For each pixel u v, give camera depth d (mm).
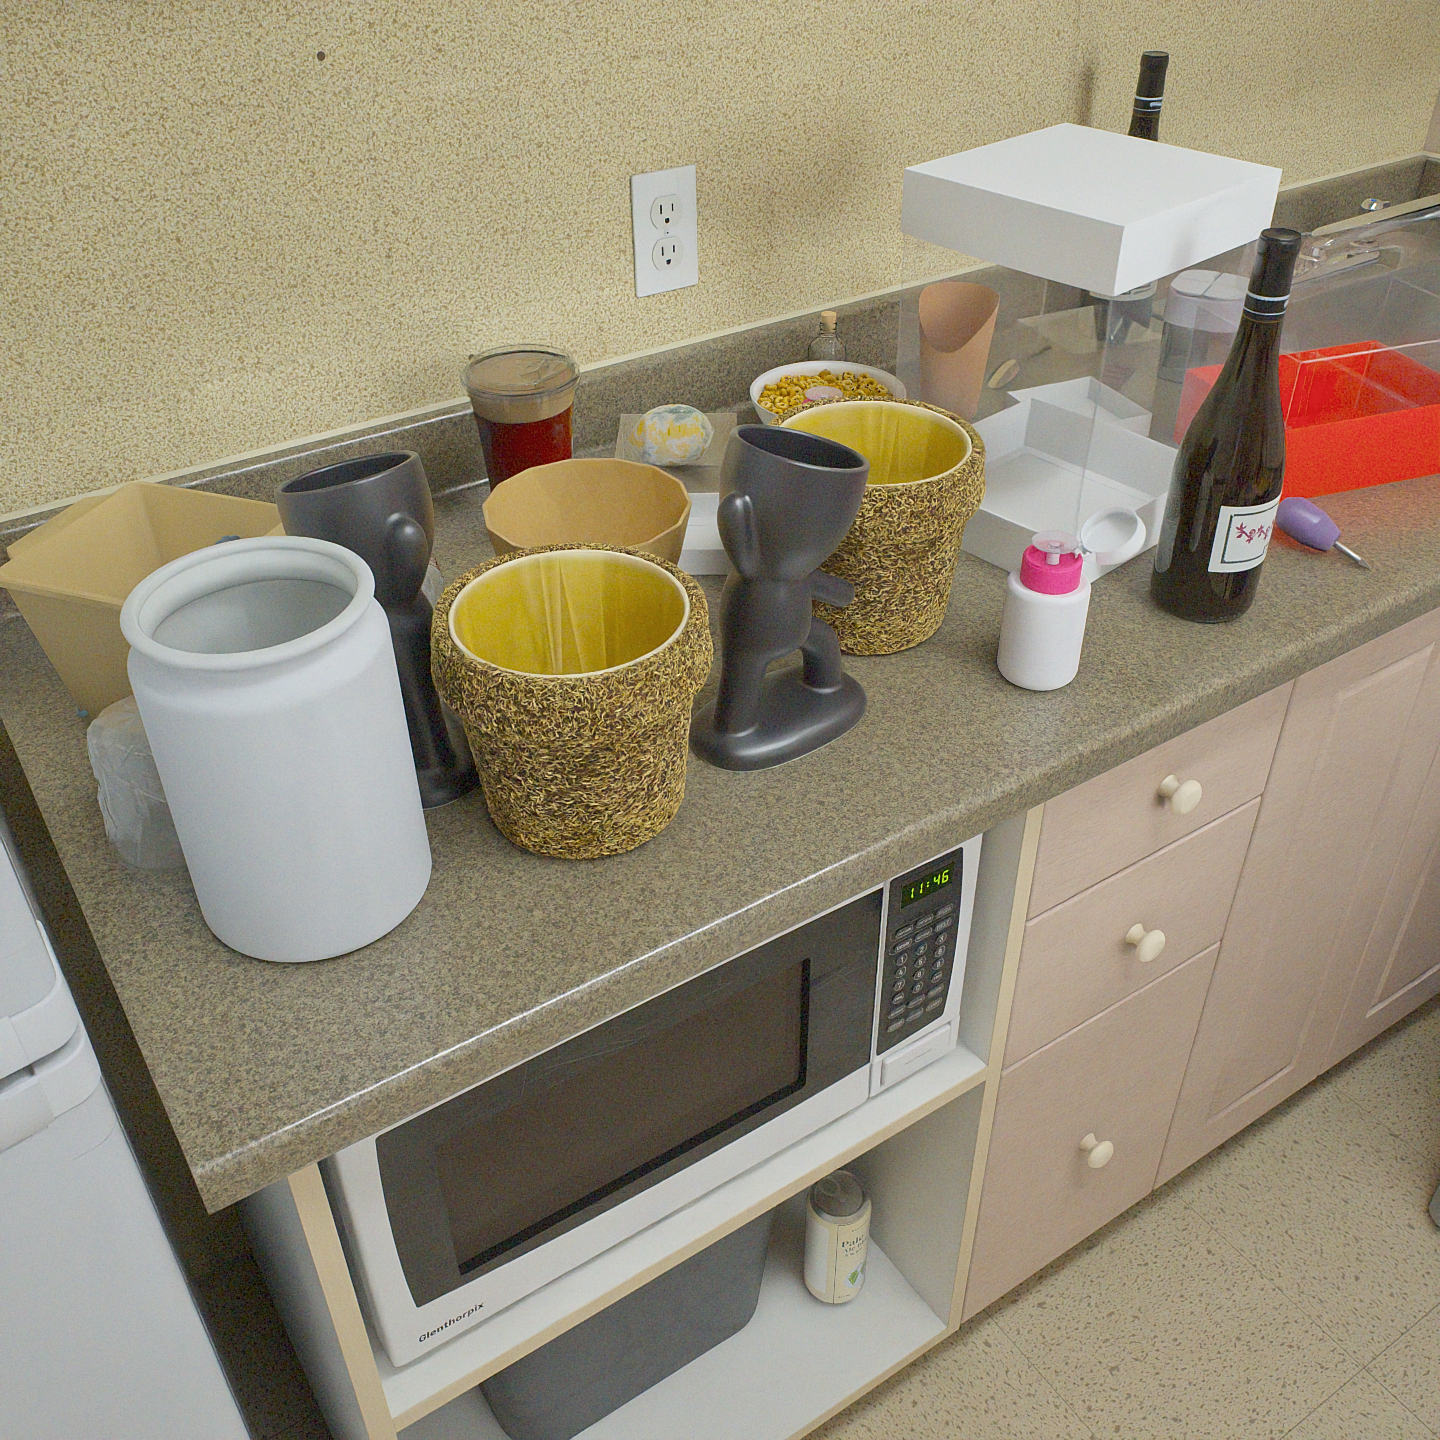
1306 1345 1592
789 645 937
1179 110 1636
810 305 1474
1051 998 1214
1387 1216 1725
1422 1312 1623
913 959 1095
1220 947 1369
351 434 1242
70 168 1028
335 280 1179
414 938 845
